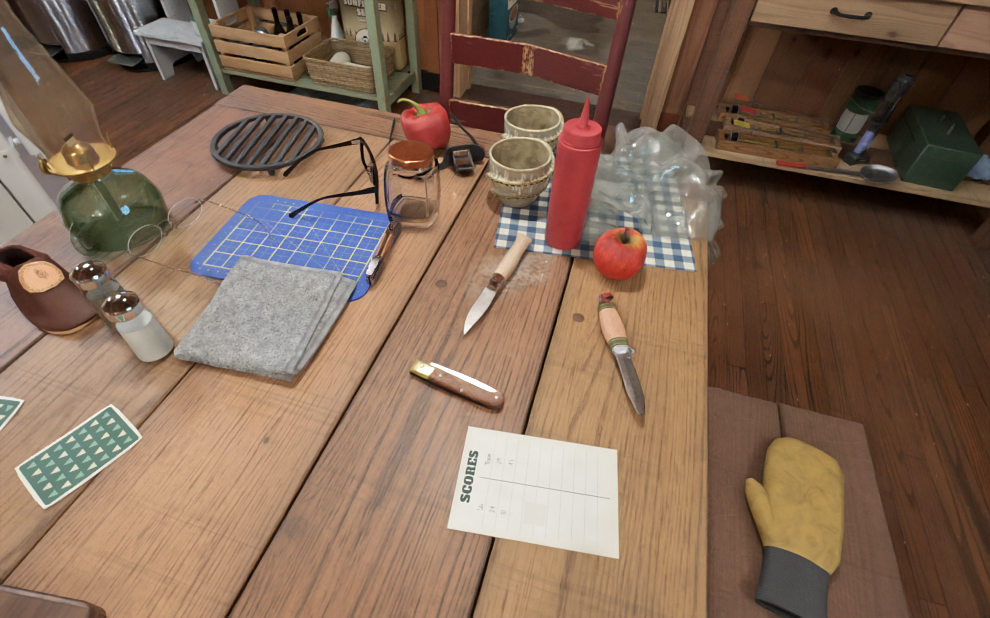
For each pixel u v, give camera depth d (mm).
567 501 451
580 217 648
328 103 952
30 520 423
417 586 401
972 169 1959
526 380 540
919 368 1529
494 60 1103
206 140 844
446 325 588
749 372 1492
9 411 489
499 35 3127
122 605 383
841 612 672
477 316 587
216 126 877
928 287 1781
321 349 556
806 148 1997
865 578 702
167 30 2472
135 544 413
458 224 718
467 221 724
